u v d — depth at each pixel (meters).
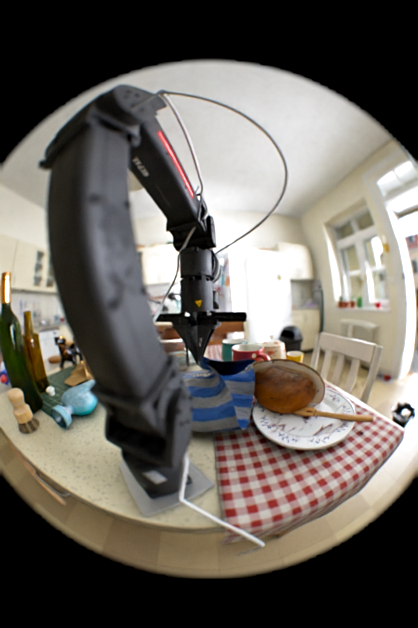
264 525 0.051
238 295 3.068
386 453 0.058
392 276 1.054
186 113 0.648
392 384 0.922
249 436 0.203
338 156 0.861
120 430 0.124
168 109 0.547
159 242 2.953
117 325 0.079
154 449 0.110
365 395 0.294
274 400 0.231
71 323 0.079
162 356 0.123
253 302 2.604
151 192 0.164
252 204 2.681
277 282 2.394
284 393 0.228
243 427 0.203
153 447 0.112
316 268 2.810
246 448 0.177
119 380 0.088
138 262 0.096
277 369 0.257
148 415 0.093
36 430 0.120
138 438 0.122
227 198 2.507
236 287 3.057
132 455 0.101
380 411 0.695
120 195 0.070
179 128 0.878
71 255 0.058
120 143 0.051
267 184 1.998
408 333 0.866
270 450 0.165
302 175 1.576
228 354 0.499
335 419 0.177
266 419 0.220
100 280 0.067
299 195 2.139
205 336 0.261
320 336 0.587
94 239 0.060
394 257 0.940
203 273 0.258
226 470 0.140
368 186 0.874
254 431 0.213
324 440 0.137
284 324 2.439
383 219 0.908
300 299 3.103
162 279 2.656
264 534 0.056
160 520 0.061
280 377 0.244
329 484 0.072
